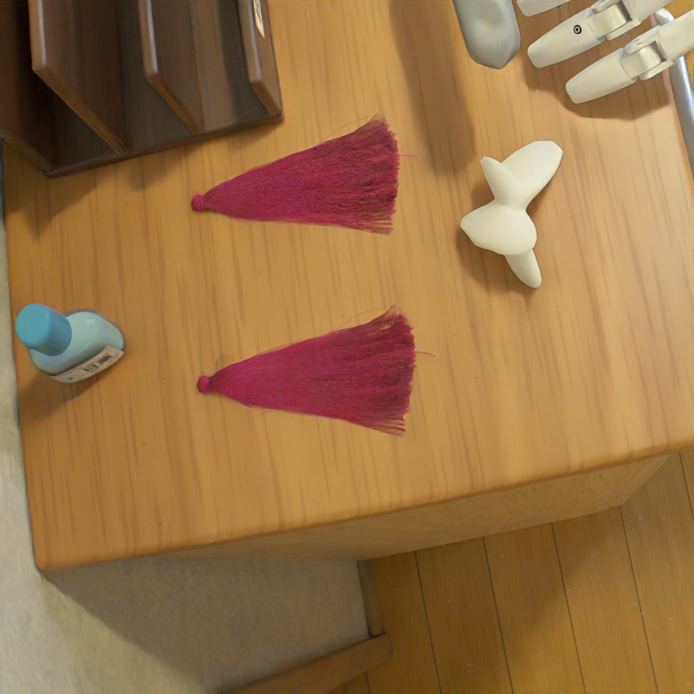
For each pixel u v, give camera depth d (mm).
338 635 1021
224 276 482
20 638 416
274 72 496
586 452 466
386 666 1216
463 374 473
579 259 489
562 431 468
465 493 461
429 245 489
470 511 709
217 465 459
